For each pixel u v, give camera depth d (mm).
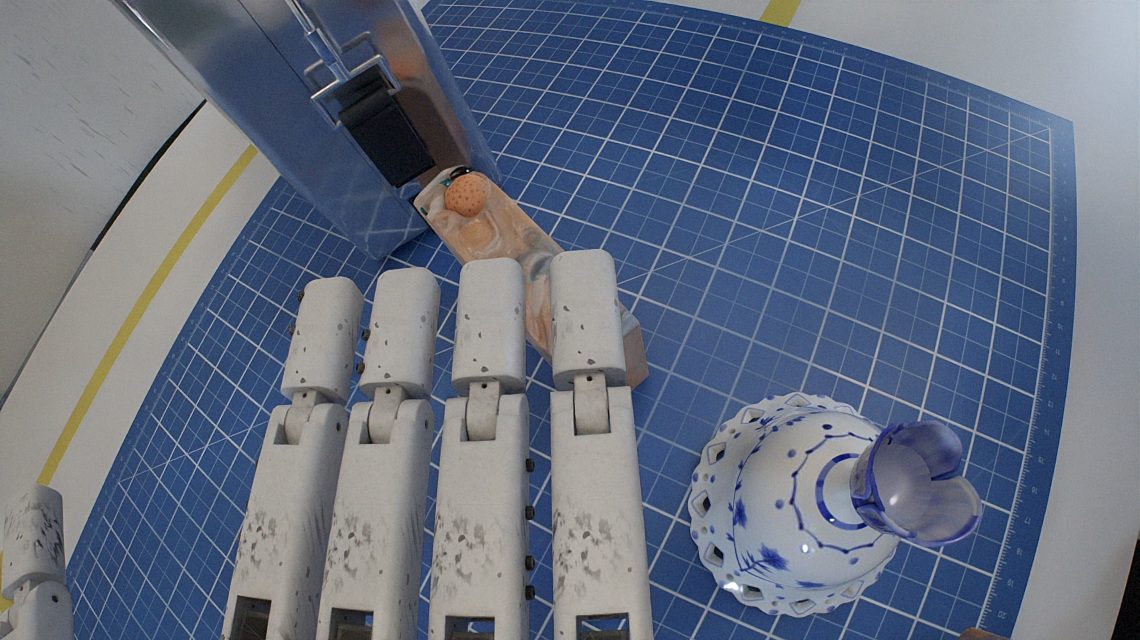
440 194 170
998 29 234
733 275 208
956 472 159
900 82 229
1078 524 140
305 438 90
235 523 213
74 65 277
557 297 102
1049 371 162
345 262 255
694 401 193
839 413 135
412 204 208
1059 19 229
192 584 205
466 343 98
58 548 88
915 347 180
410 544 81
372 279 247
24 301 302
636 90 259
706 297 207
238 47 126
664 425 192
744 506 138
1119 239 174
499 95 279
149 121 351
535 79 278
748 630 157
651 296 212
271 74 140
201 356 257
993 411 163
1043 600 135
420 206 172
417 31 155
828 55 245
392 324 102
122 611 206
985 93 216
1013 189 194
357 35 145
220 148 339
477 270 107
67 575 223
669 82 257
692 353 200
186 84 361
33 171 280
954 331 178
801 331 194
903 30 247
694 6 284
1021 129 204
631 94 259
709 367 196
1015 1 241
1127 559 130
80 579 220
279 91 146
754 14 272
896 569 153
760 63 251
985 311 178
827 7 264
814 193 215
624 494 79
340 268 255
